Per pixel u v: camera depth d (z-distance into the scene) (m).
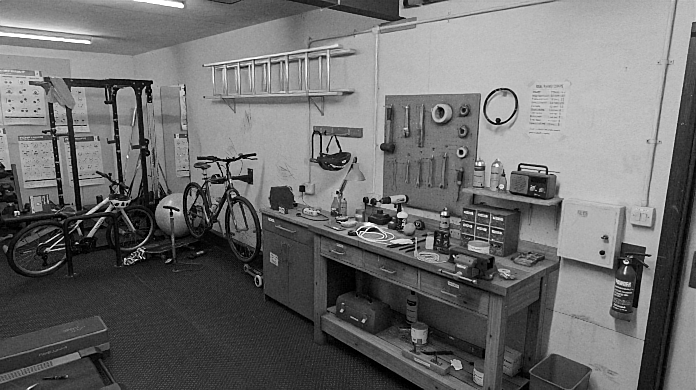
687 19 1.903
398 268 2.586
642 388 2.187
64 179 6.740
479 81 2.661
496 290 2.087
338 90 3.466
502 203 2.644
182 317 3.682
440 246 2.528
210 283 4.403
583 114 2.254
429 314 3.166
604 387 2.336
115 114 6.225
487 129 2.659
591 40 2.187
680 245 2.055
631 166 2.123
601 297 2.294
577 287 2.378
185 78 5.743
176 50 5.848
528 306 2.462
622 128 2.132
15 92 6.178
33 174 6.457
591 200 2.274
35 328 3.472
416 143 3.037
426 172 3.003
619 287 2.135
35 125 6.400
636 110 2.081
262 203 4.688
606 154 2.197
